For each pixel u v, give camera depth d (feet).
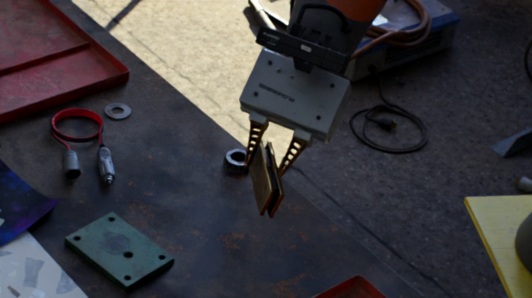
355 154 10.827
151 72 6.442
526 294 6.264
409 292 5.302
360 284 5.268
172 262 5.252
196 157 5.895
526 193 10.673
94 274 5.149
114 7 12.358
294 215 5.633
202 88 11.368
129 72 6.417
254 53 11.973
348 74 11.703
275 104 5.367
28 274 5.093
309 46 5.191
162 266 5.205
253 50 12.015
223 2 12.704
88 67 6.396
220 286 5.188
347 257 5.440
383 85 11.795
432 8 12.242
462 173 10.795
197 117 6.164
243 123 10.997
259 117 5.385
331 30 5.359
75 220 5.413
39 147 5.805
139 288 5.115
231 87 11.441
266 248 5.423
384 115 11.381
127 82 6.339
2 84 6.176
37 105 5.994
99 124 6.014
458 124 11.414
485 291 9.561
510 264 6.444
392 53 12.184
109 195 5.583
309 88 5.372
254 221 5.563
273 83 5.397
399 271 9.633
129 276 5.124
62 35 6.618
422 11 11.974
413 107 11.551
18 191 5.519
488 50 12.595
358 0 5.388
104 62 6.453
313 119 5.328
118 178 5.691
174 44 11.927
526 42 12.836
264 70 5.420
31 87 6.186
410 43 11.702
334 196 10.306
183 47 11.902
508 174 10.869
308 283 5.271
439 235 10.056
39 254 5.201
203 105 11.148
